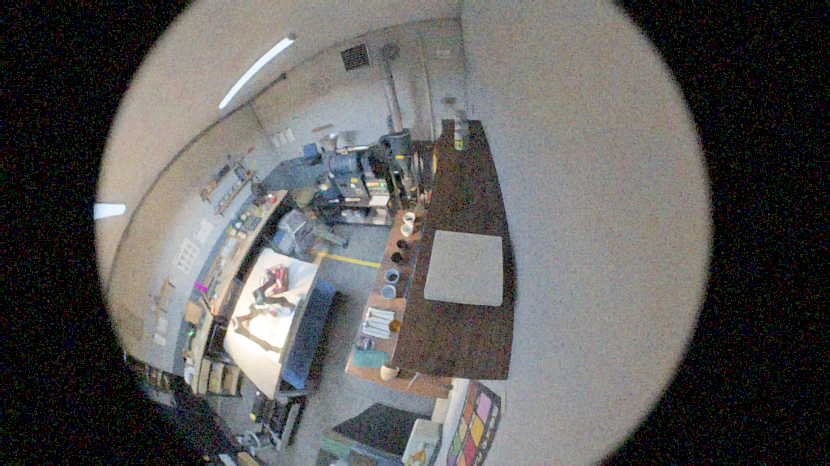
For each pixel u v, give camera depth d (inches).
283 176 109.04
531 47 4.36
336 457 13.55
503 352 7.47
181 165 35.04
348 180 80.02
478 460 3.14
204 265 53.61
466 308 9.74
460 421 10.17
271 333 42.30
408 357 8.46
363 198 86.12
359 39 41.19
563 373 2.71
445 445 9.99
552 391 2.69
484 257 10.56
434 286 10.05
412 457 8.60
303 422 36.57
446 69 47.34
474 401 9.54
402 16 27.33
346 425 23.96
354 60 48.77
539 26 2.70
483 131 24.43
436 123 67.09
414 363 8.18
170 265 31.54
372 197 84.46
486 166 18.18
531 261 7.84
